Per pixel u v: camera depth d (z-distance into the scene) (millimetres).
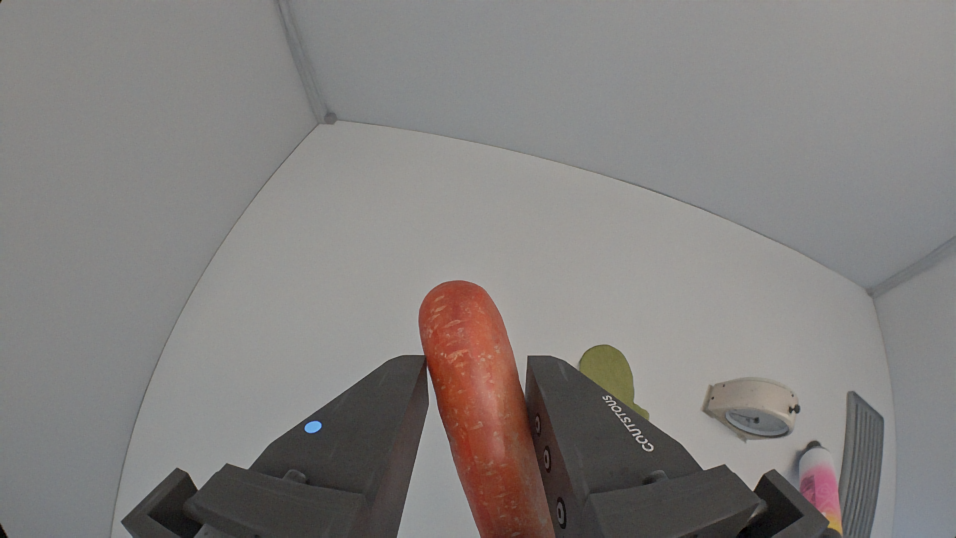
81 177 127
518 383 107
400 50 358
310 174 426
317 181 419
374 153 455
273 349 290
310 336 302
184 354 268
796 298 366
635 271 371
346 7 305
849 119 195
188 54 203
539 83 358
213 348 279
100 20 82
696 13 212
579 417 74
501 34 311
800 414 266
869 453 201
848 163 238
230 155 328
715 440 261
